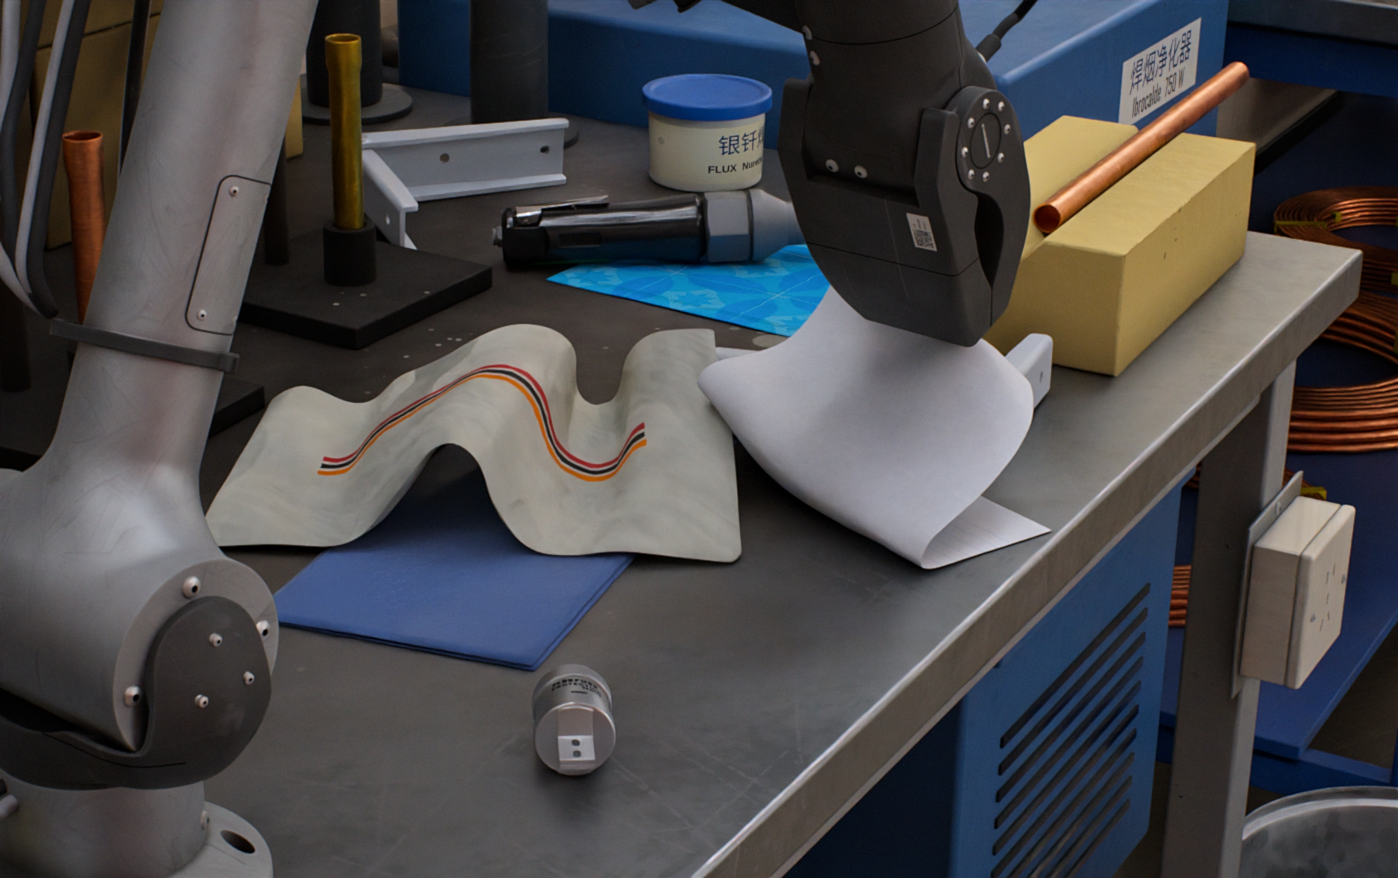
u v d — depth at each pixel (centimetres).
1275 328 139.9
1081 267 131.4
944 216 108.6
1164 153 146.8
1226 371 133.8
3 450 118.9
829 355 121.7
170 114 79.5
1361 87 208.2
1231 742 159.9
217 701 79.0
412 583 108.6
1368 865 205.0
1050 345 129.0
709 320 139.4
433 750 96.3
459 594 107.7
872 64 106.3
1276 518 156.0
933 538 114.0
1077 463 122.3
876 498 112.8
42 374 127.1
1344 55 208.0
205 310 80.4
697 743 97.1
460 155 159.0
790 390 119.2
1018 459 122.6
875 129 108.3
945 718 181.1
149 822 82.8
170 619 78.3
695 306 141.0
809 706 99.9
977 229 113.7
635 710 99.4
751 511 116.6
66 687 78.9
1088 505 117.9
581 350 134.9
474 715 98.8
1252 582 153.3
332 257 139.3
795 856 104.3
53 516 80.2
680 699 100.2
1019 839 196.3
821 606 107.9
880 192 110.6
